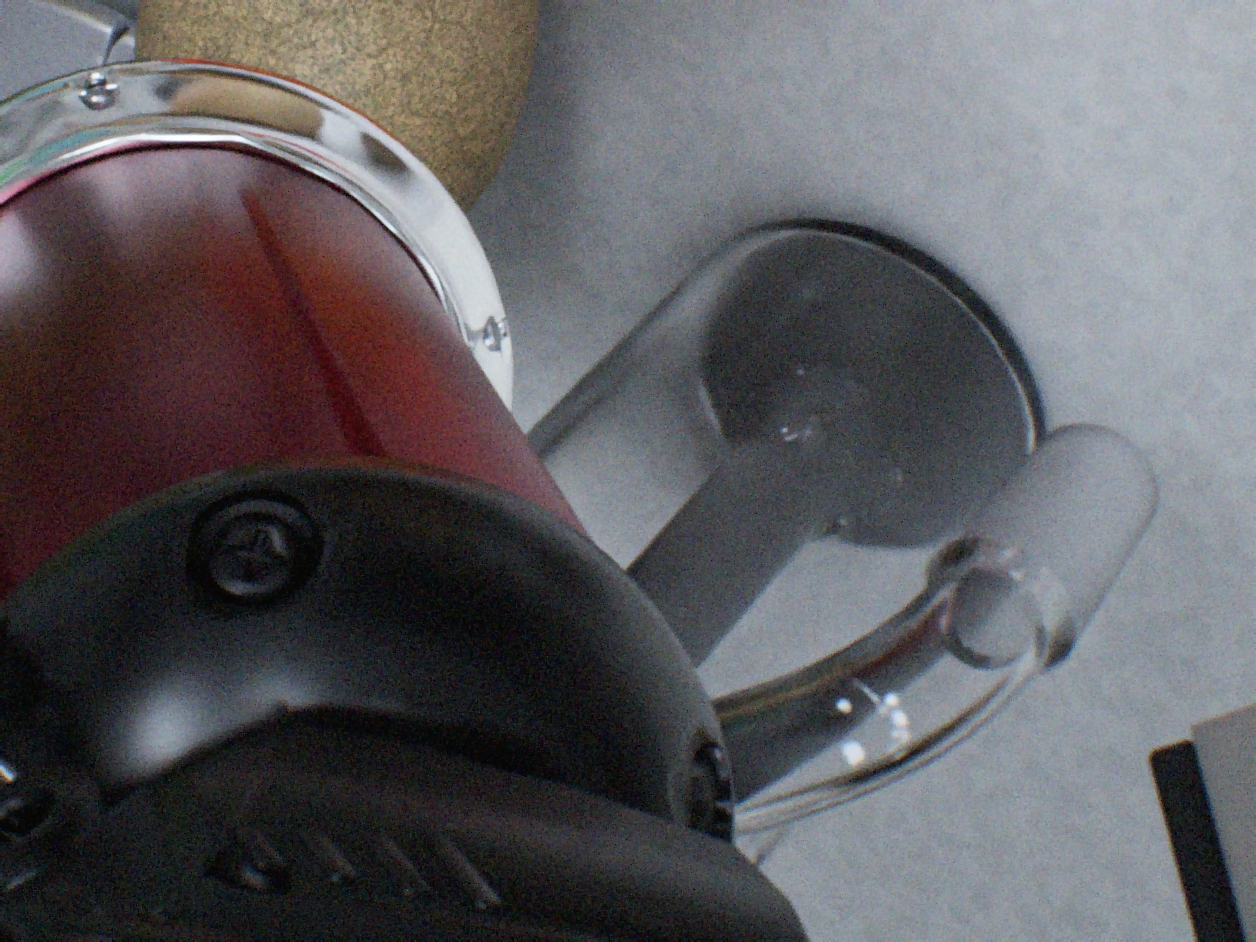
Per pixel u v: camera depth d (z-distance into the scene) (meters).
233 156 0.233
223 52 0.340
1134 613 0.369
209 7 0.339
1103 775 0.382
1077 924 0.394
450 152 0.350
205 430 0.175
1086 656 0.375
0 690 0.162
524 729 0.160
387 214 0.237
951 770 0.394
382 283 0.211
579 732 0.162
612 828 0.149
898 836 0.403
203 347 0.189
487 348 0.244
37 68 0.407
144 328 0.194
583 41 0.375
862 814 0.404
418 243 0.238
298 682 0.158
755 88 0.365
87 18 0.403
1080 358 0.358
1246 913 0.125
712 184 0.374
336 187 0.236
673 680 0.168
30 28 0.407
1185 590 0.364
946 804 0.396
